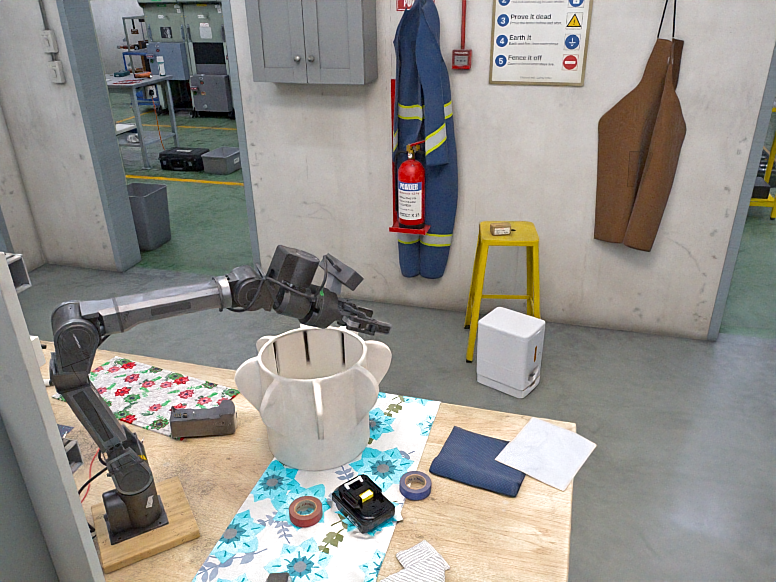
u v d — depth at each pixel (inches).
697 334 135.74
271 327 144.32
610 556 86.26
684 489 97.05
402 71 125.30
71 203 168.08
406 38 122.78
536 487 49.71
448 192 134.84
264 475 51.45
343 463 52.16
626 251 132.35
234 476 51.48
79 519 37.02
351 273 44.44
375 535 45.73
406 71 124.72
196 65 350.67
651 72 115.33
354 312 46.95
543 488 49.60
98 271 173.94
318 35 122.58
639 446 105.97
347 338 54.89
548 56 120.27
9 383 32.97
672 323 136.24
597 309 139.64
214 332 142.81
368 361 52.93
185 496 48.59
